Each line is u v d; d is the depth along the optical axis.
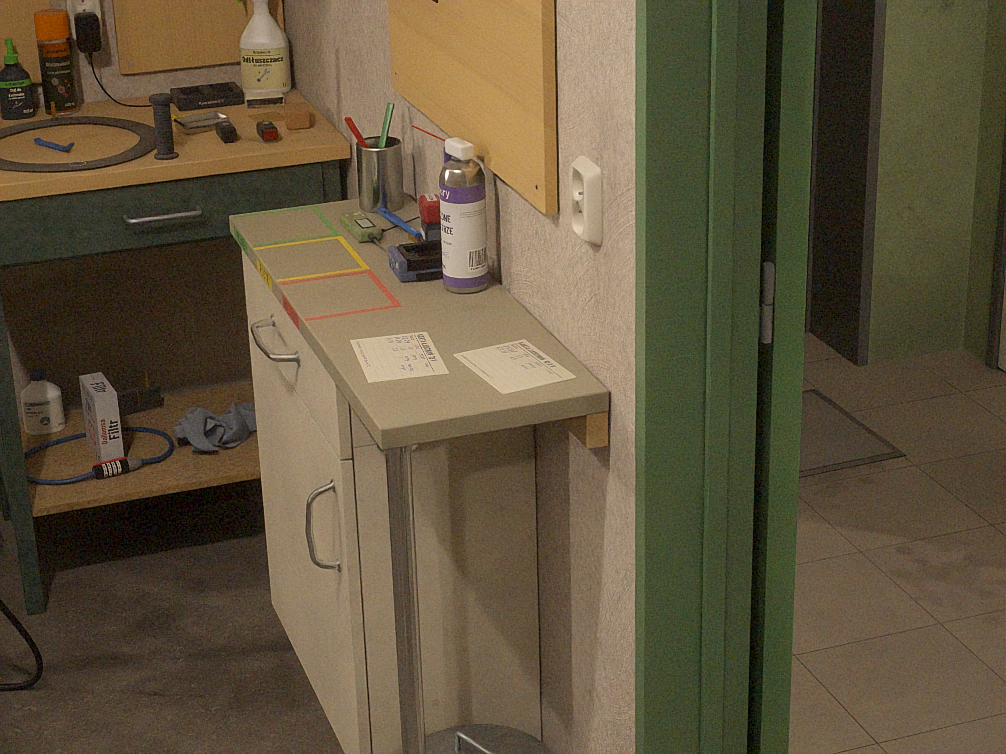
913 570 3.749
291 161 3.485
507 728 2.859
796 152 2.263
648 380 2.313
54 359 3.998
